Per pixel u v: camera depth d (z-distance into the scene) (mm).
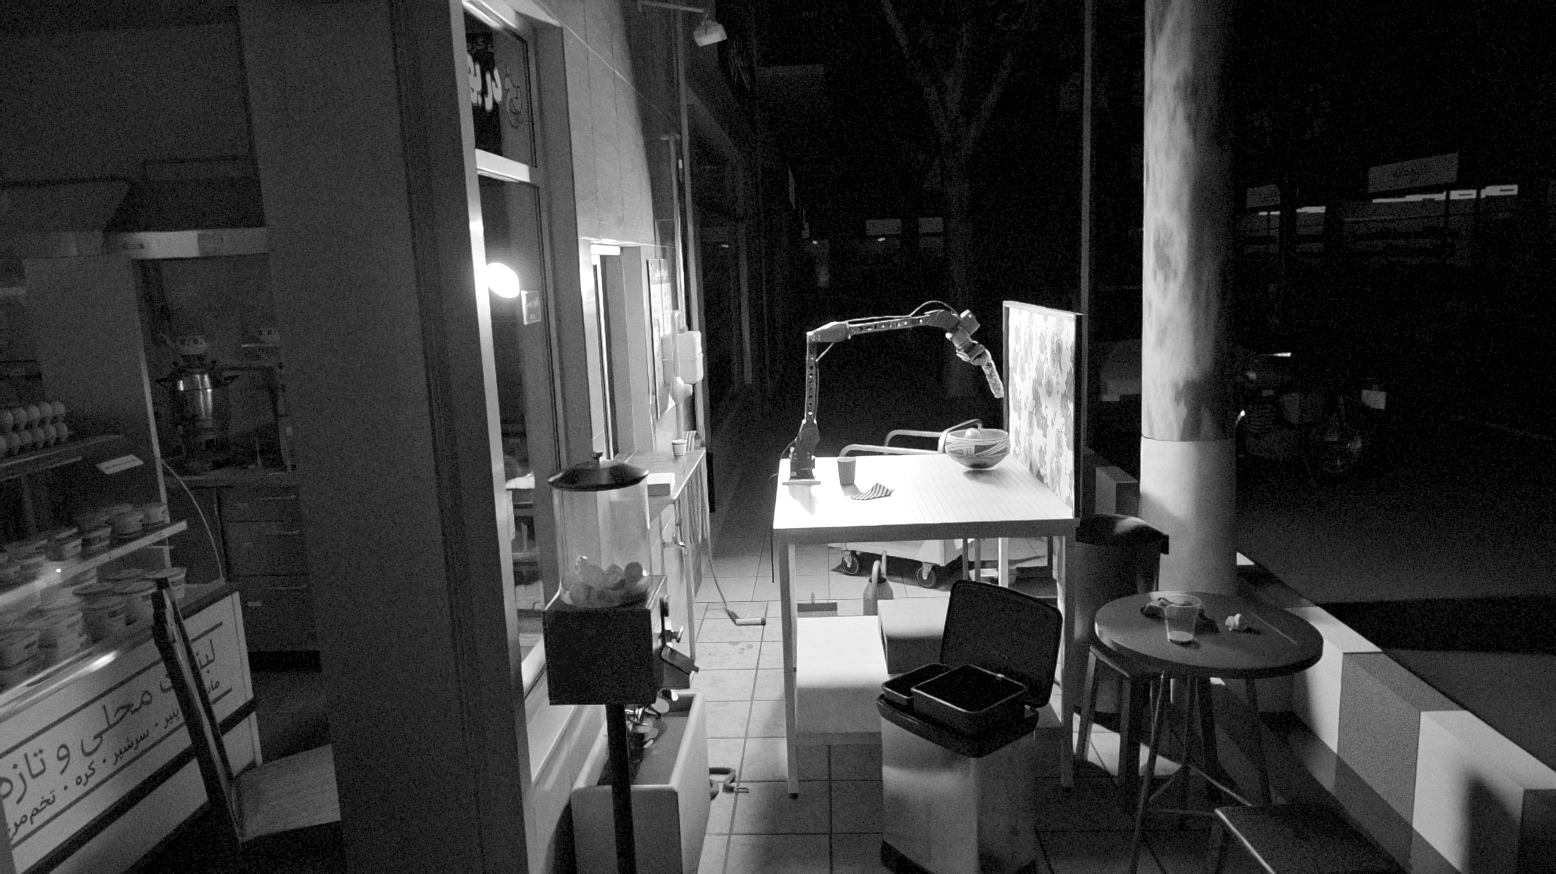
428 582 1843
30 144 4616
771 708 3814
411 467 1807
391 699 1888
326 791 2418
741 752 3479
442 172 1797
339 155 1716
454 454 1868
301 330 1787
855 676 3531
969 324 3553
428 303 1775
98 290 3111
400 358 1773
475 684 1939
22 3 4041
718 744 3544
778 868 2803
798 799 3159
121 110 4569
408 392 1783
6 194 4661
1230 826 2186
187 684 2146
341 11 1675
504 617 1875
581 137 2959
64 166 4626
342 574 1864
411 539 1831
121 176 4574
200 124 4562
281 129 1727
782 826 3011
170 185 4301
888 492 3341
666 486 3227
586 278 2965
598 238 3140
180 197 4246
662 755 2756
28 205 4666
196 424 4431
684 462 3719
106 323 3128
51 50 4537
